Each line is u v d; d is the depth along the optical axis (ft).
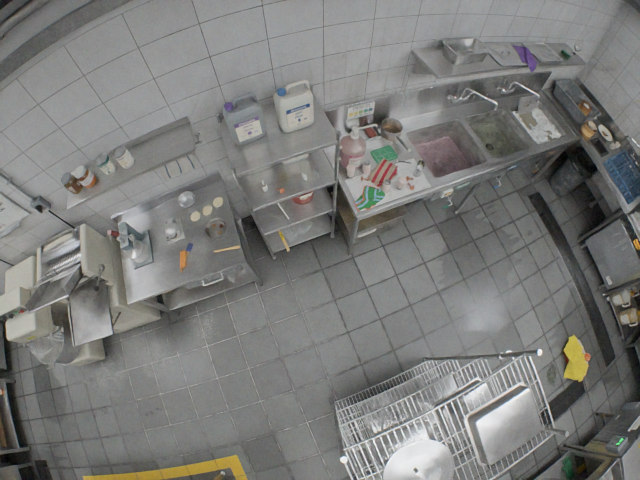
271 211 7.682
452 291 8.636
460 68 5.222
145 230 6.664
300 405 7.573
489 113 7.792
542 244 9.094
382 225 8.506
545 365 7.564
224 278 8.176
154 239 6.618
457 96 7.318
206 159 6.396
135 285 6.207
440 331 8.212
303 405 7.572
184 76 4.340
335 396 7.650
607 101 7.212
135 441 7.008
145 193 6.462
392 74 6.027
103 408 7.340
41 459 6.284
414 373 7.804
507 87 7.519
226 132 5.387
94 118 4.140
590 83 7.612
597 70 7.025
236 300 8.701
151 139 5.097
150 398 7.565
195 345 8.205
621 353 7.328
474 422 3.055
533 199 10.215
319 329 8.358
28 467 6.025
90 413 7.234
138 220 6.819
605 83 6.949
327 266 9.033
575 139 7.348
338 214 8.803
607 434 5.136
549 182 10.035
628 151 7.055
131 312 6.886
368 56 5.366
